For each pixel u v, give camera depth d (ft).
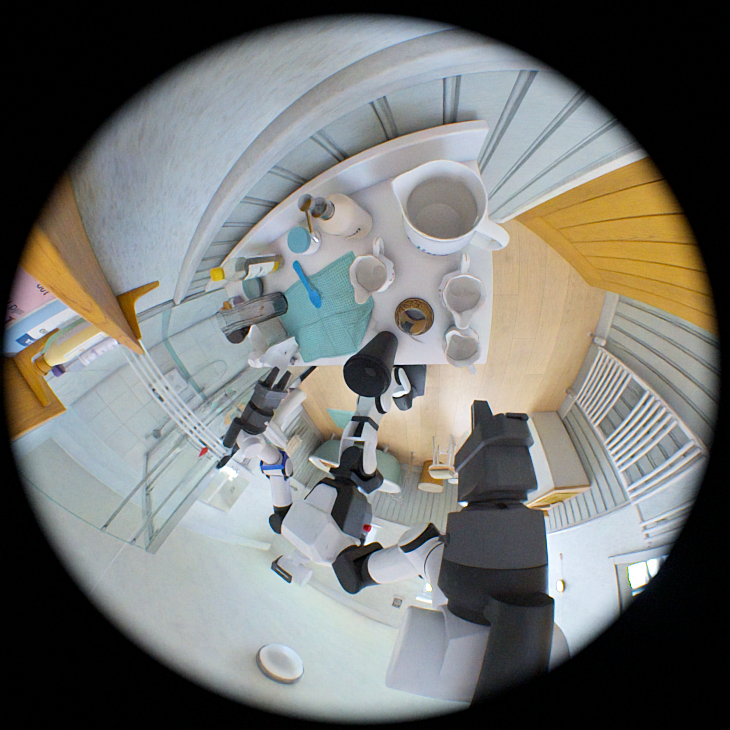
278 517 1.542
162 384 1.328
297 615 1.626
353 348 1.543
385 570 0.704
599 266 0.881
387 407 2.765
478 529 0.228
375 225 0.862
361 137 0.363
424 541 0.639
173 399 1.454
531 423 3.453
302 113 0.174
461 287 0.888
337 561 0.938
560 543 1.351
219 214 0.531
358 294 0.953
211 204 0.474
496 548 0.171
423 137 0.306
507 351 3.191
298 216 0.876
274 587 2.476
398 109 0.206
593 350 1.863
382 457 7.037
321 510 1.405
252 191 0.537
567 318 2.067
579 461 1.860
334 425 8.601
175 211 0.366
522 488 0.245
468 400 4.462
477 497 0.311
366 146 0.429
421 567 0.542
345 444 2.469
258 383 1.253
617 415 1.124
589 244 0.775
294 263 1.211
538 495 2.277
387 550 0.843
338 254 1.070
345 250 1.035
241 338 1.702
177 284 1.092
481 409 0.565
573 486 1.566
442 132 0.263
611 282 0.845
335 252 1.067
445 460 6.844
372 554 0.908
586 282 1.470
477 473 0.359
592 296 1.506
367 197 0.755
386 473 6.342
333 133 0.316
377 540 5.280
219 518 3.788
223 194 0.429
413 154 0.415
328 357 1.744
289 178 0.563
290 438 7.609
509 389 3.672
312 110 0.167
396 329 1.273
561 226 0.969
